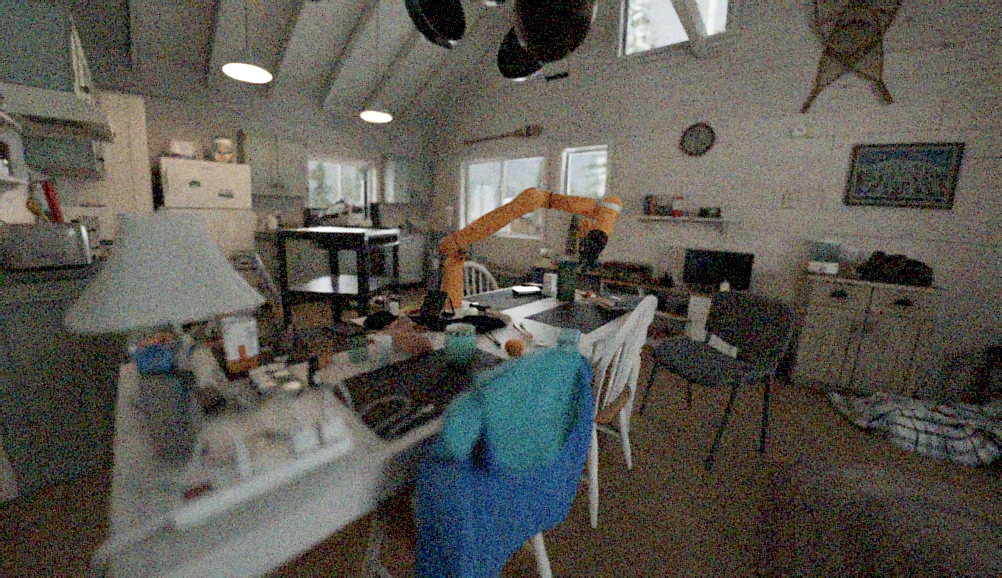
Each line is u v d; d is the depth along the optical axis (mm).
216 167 3166
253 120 3923
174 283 536
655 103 3328
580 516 1305
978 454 1519
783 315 1632
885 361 2115
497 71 4604
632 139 3527
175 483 466
